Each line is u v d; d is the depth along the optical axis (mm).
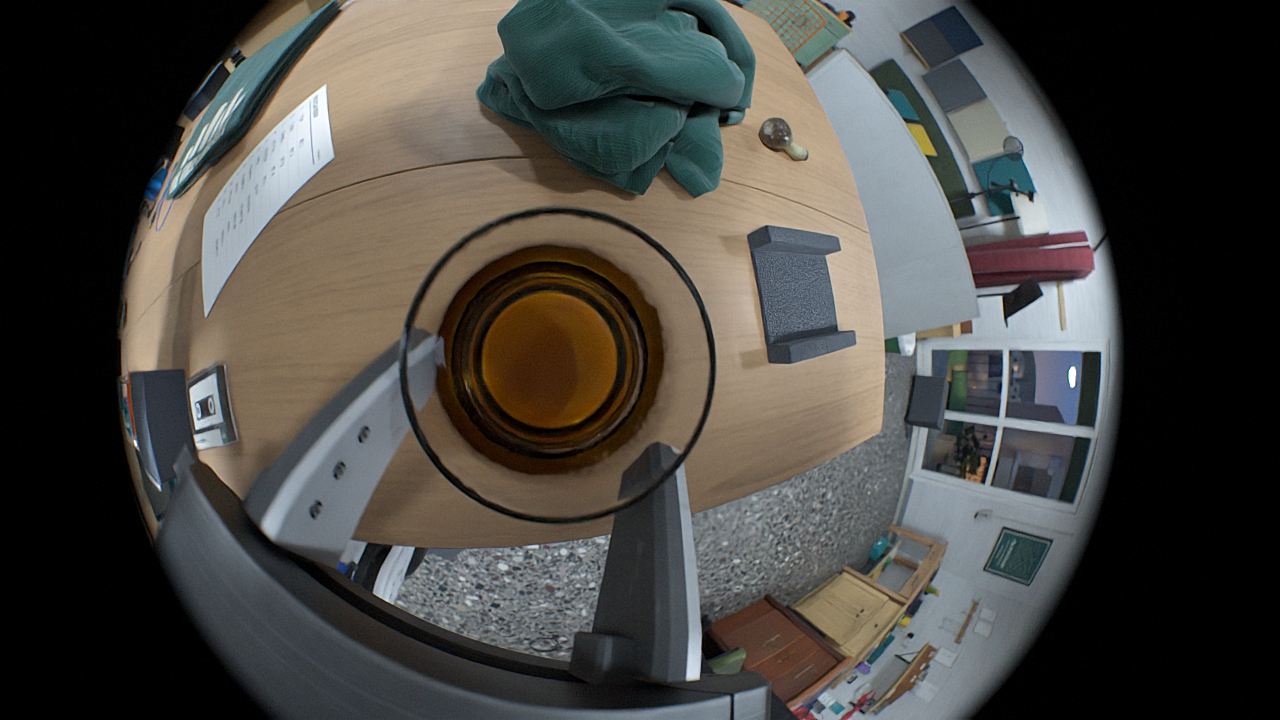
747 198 198
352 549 206
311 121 90
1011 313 506
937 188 414
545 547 918
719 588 1145
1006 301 596
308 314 115
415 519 138
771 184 206
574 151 136
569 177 161
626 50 87
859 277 243
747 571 1190
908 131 358
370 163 121
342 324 125
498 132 146
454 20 118
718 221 190
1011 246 532
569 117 127
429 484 142
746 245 196
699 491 189
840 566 1508
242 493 80
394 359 51
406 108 123
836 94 428
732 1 223
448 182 140
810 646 762
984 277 853
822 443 226
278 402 106
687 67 98
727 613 1180
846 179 246
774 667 716
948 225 464
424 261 139
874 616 890
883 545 1617
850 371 236
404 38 105
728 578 1156
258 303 96
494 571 864
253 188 76
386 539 130
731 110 184
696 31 100
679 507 61
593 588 969
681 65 98
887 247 721
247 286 90
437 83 128
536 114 122
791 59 240
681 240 182
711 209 188
